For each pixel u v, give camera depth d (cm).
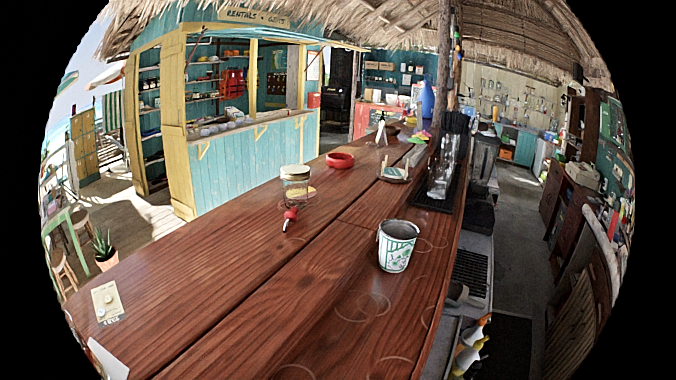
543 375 100.3
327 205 74.6
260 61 471.6
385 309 47.1
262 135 347.3
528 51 274.5
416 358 36.9
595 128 193.9
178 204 266.4
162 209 296.7
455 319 84.8
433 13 312.7
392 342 40.1
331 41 252.2
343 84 744.8
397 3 256.4
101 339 24.7
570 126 267.3
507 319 168.3
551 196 287.9
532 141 509.9
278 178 90.3
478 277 102.5
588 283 98.8
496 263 235.4
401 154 124.0
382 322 44.2
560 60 247.0
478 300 91.8
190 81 363.3
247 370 29.8
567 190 232.8
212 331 34.9
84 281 155.2
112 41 212.9
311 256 54.3
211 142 274.5
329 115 799.6
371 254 62.4
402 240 51.4
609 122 134.2
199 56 370.5
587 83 212.2
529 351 133.7
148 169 345.6
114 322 29.8
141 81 282.4
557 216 246.2
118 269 42.0
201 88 397.5
